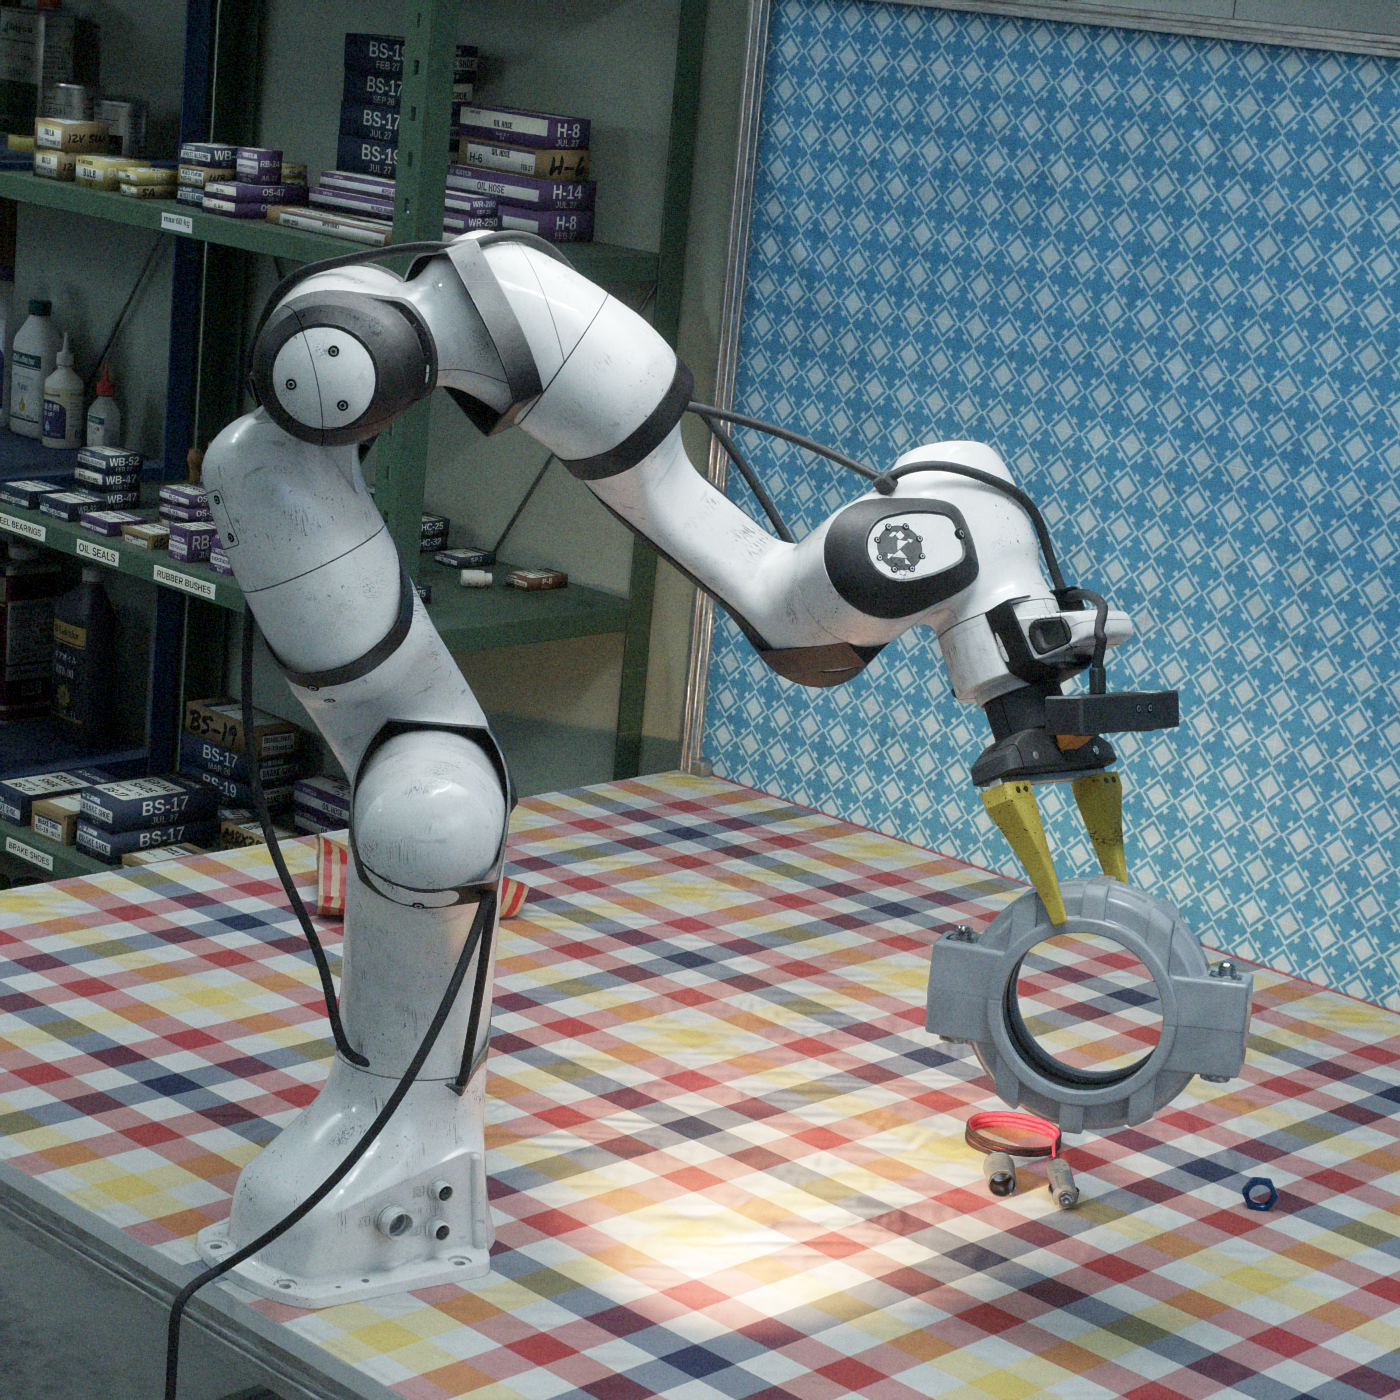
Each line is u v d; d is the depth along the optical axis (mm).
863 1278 2275
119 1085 2507
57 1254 2321
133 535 3873
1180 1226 2426
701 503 2192
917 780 3381
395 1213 2168
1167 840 3153
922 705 3364
